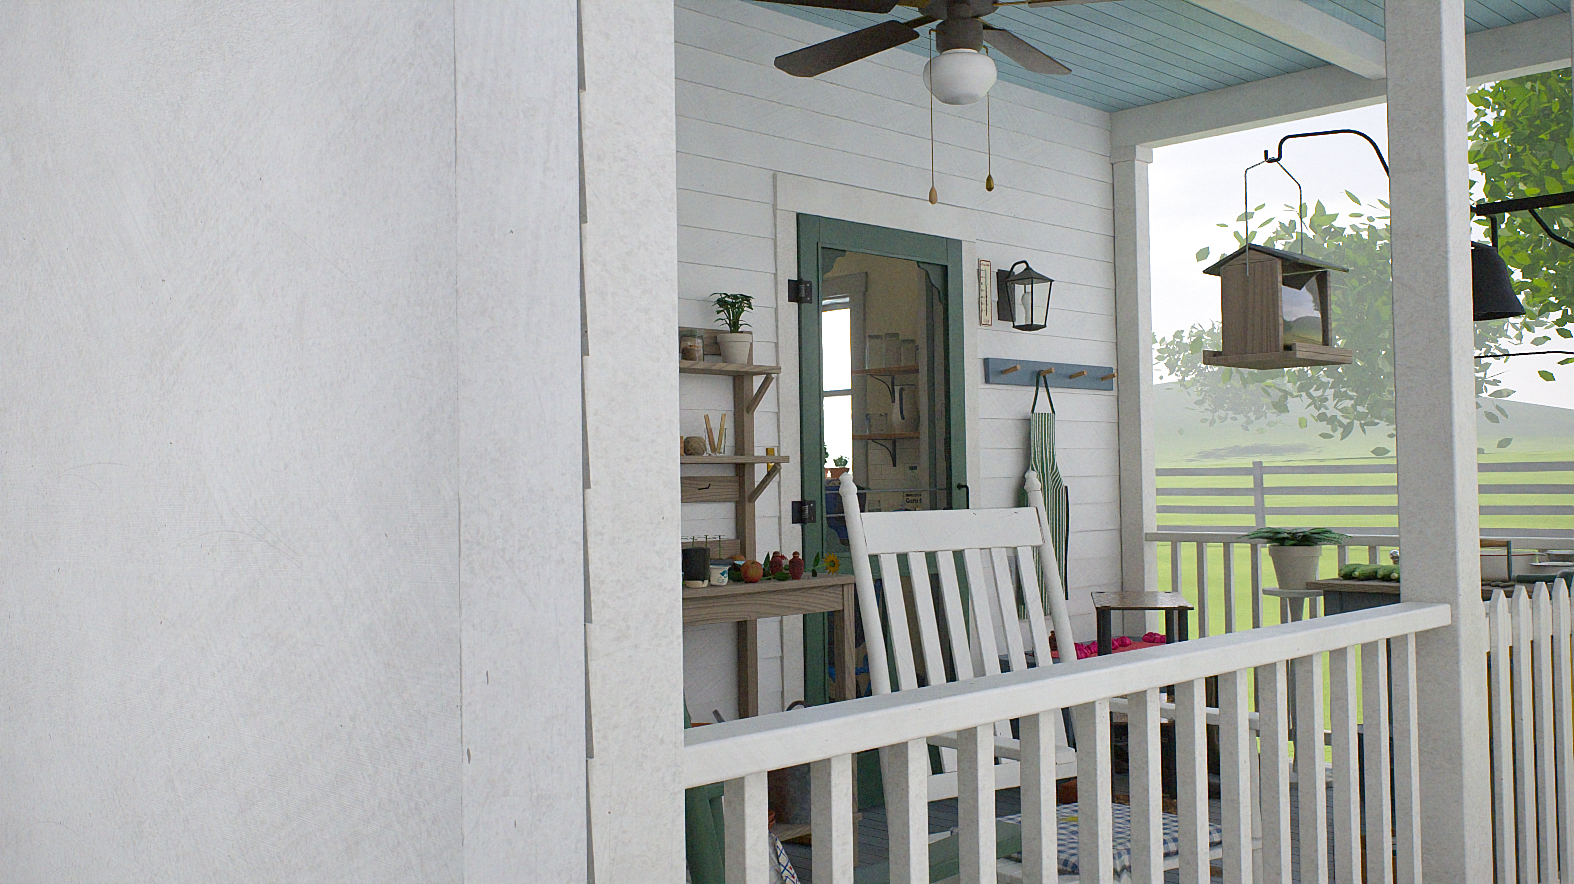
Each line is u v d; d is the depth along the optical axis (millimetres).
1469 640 2654
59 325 1783
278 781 1355
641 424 1291
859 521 3007
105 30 1683
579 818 1211
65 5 1778
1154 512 6155
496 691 1158
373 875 1228
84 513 1717
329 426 1290
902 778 1599
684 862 1311
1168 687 4909
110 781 1652
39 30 1845
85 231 1723
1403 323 2704
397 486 1206
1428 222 2673
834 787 1508
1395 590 4817
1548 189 18043
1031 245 5773
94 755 1688
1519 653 3036
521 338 1185
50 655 1796
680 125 4484
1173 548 6030
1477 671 2677
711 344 4509
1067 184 5972
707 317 4537
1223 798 2131
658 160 1314
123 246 1638
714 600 3898
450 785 1144
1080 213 6033
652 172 1309
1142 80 5710
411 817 1185
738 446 4580
